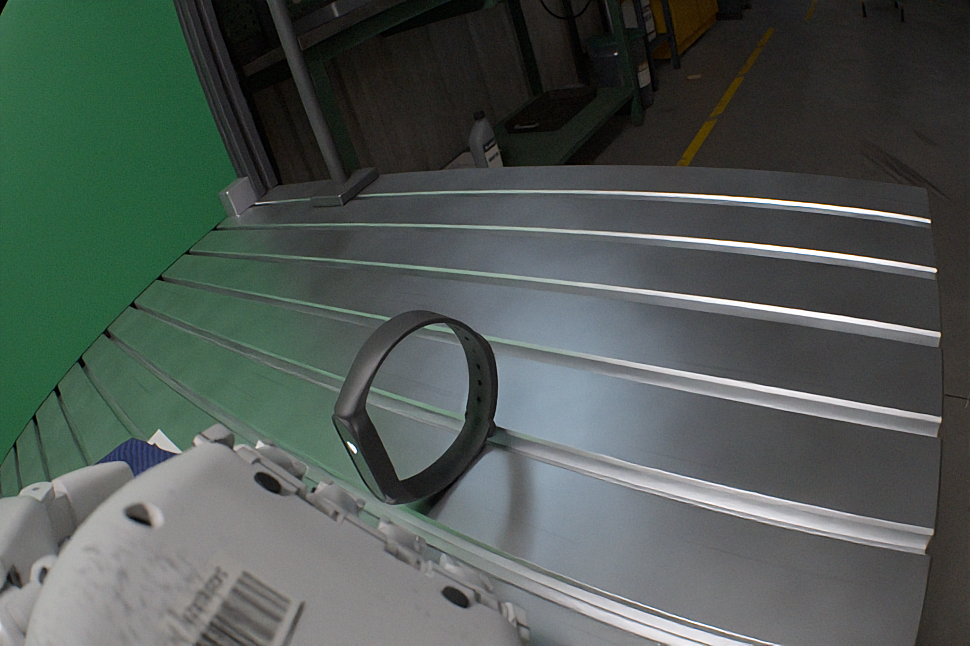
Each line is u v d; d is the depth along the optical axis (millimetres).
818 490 190
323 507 111
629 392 260
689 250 331
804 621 156
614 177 434
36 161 446
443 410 288
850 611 151
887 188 323
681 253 331
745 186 371
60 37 423
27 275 462
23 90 392
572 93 2569
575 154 2512
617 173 438
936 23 3288
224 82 649
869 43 2967
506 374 294
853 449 197
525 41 2606
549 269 359
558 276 350
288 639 58
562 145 2124
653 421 243
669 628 179
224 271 552
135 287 613
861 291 261
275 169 1241
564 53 3036
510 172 500
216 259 595
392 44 2018
